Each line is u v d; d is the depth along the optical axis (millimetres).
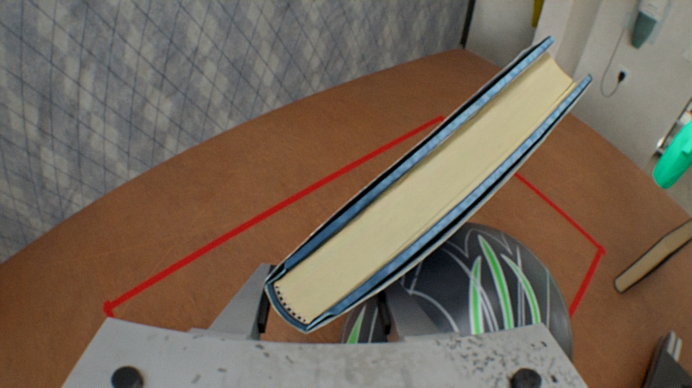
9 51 280
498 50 1599
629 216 594
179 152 681
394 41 900
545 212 598
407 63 994
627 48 954
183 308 448
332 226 94
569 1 713
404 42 930
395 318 88
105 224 541
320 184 629
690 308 409
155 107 570
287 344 54
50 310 399
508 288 211
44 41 320
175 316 438
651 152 1059
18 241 458
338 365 50
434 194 97
